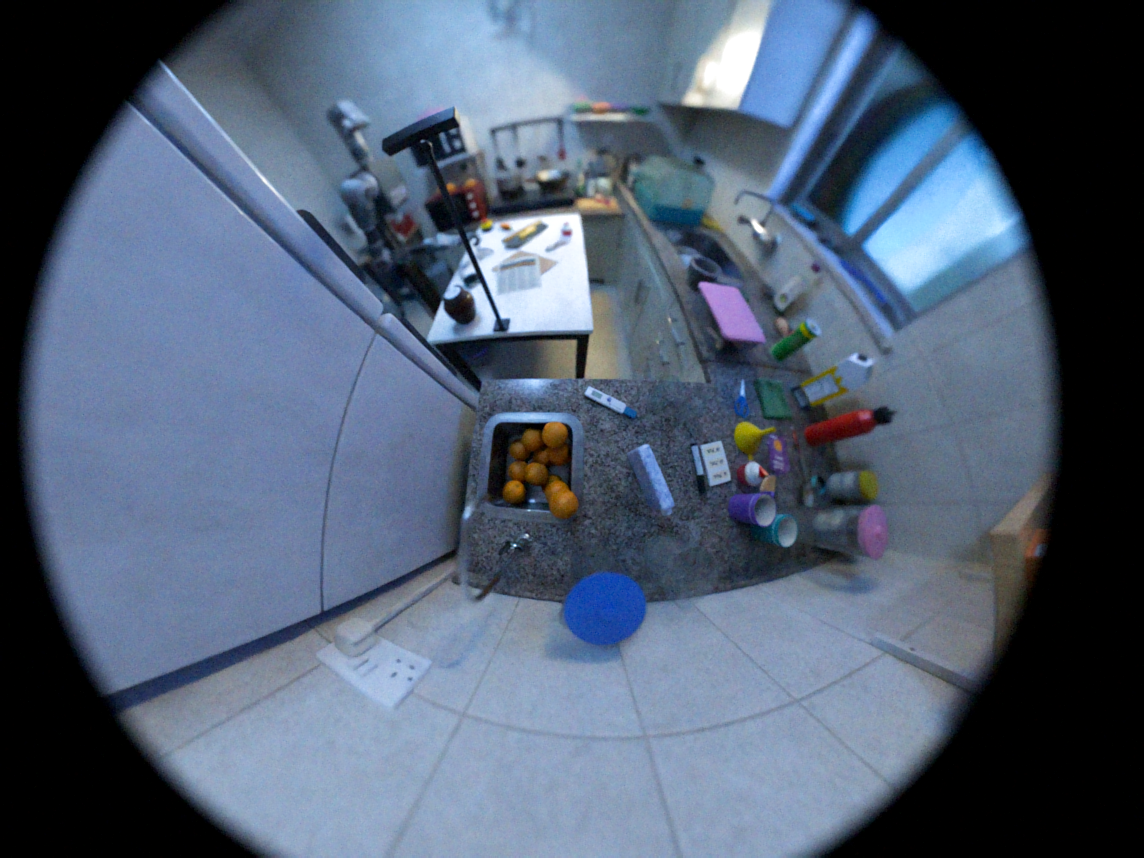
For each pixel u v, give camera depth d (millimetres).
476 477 534
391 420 362
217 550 71
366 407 301
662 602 333
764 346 534
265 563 114
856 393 308
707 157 657
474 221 1275
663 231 803
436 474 513
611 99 608
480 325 784
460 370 1077
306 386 193
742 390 498
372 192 439
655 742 71
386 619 226
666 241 772
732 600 274
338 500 236
